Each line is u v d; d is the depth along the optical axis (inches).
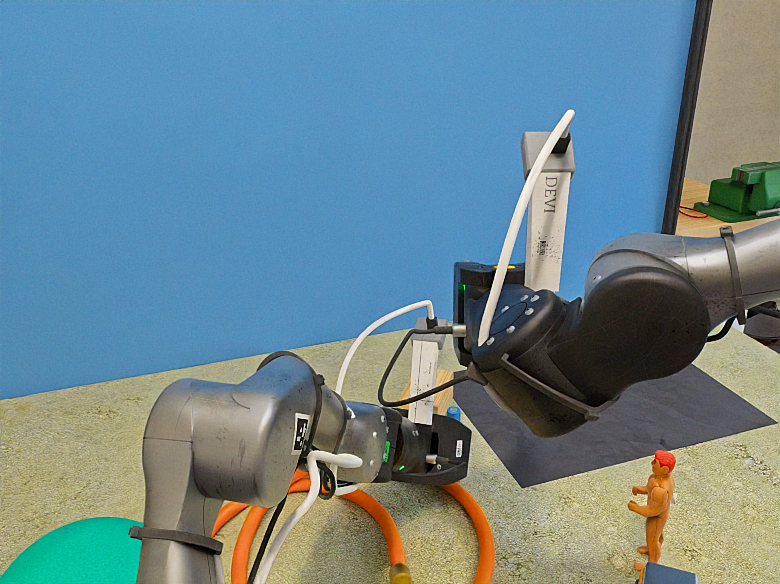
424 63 44.39
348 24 41.98
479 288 22.04
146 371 46.57
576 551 31.85
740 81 90.92
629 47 48.56
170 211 42.96
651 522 29.66
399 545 31.39
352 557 31.78
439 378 42.14
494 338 16.67
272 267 46.53
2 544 32.94
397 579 29.67
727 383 44.32
